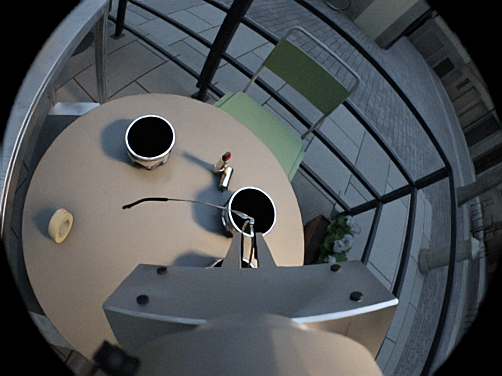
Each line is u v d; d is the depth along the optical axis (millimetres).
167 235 379
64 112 846
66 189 314
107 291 299
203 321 77
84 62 1108
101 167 359
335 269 113
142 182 388
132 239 349
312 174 1393
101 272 305
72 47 375
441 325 419
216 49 1054
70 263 281
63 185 313
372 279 100
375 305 79
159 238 371
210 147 471
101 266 308
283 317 75
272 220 412
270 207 419
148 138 359
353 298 85
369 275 104
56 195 301
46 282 243
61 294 252
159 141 367
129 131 348
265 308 86
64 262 276
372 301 82
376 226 1127
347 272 111
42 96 312
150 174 399
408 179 1008
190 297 92
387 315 79
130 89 1218
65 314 242
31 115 285
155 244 365
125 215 356
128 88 1214
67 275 271
